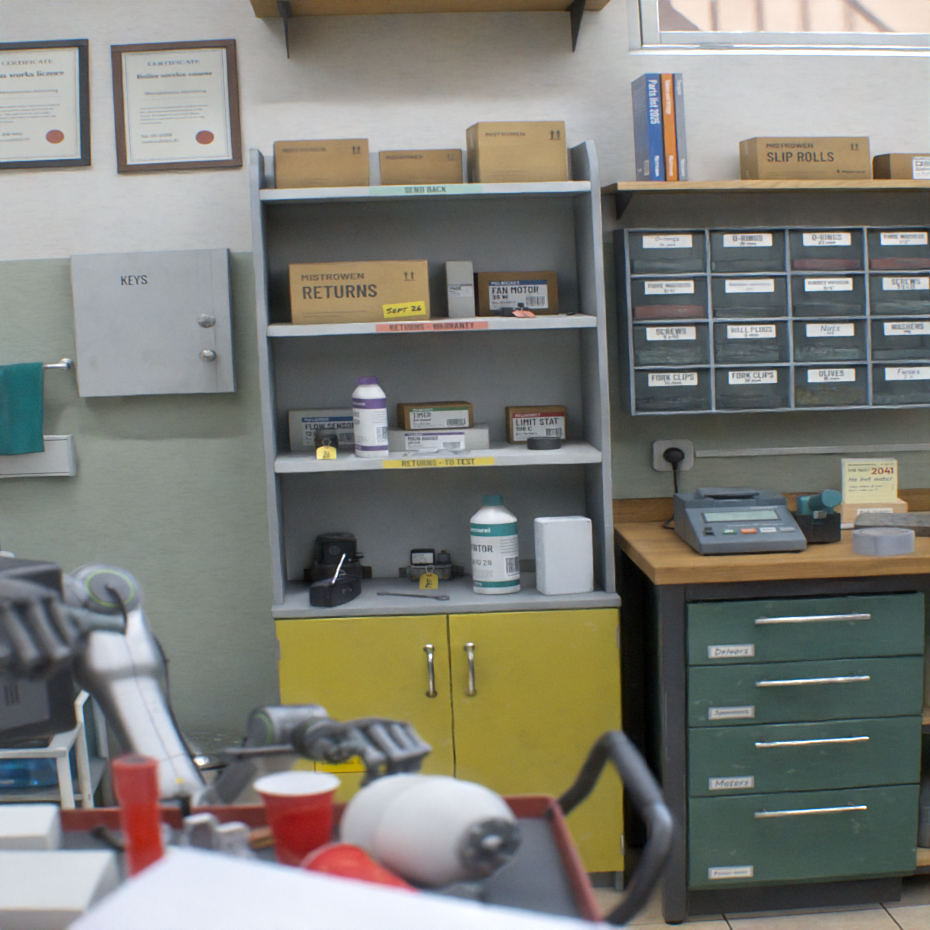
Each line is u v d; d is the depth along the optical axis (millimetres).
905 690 3503
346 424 3875
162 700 2576
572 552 3722
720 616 3460
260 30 3833
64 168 3857
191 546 3995
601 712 3705
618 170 3917
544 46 3868
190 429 3957
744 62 3894
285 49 3842
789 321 3817
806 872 3551
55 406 3934
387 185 3670
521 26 3859
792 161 3724
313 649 3656
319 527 3975
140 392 3864
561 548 3716
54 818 1985
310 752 2162
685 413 3836
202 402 3949
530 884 1864
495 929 1167
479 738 3701
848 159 3729
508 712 3695
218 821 1918
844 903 3630
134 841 1634
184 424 3954
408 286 3675
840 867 3554
